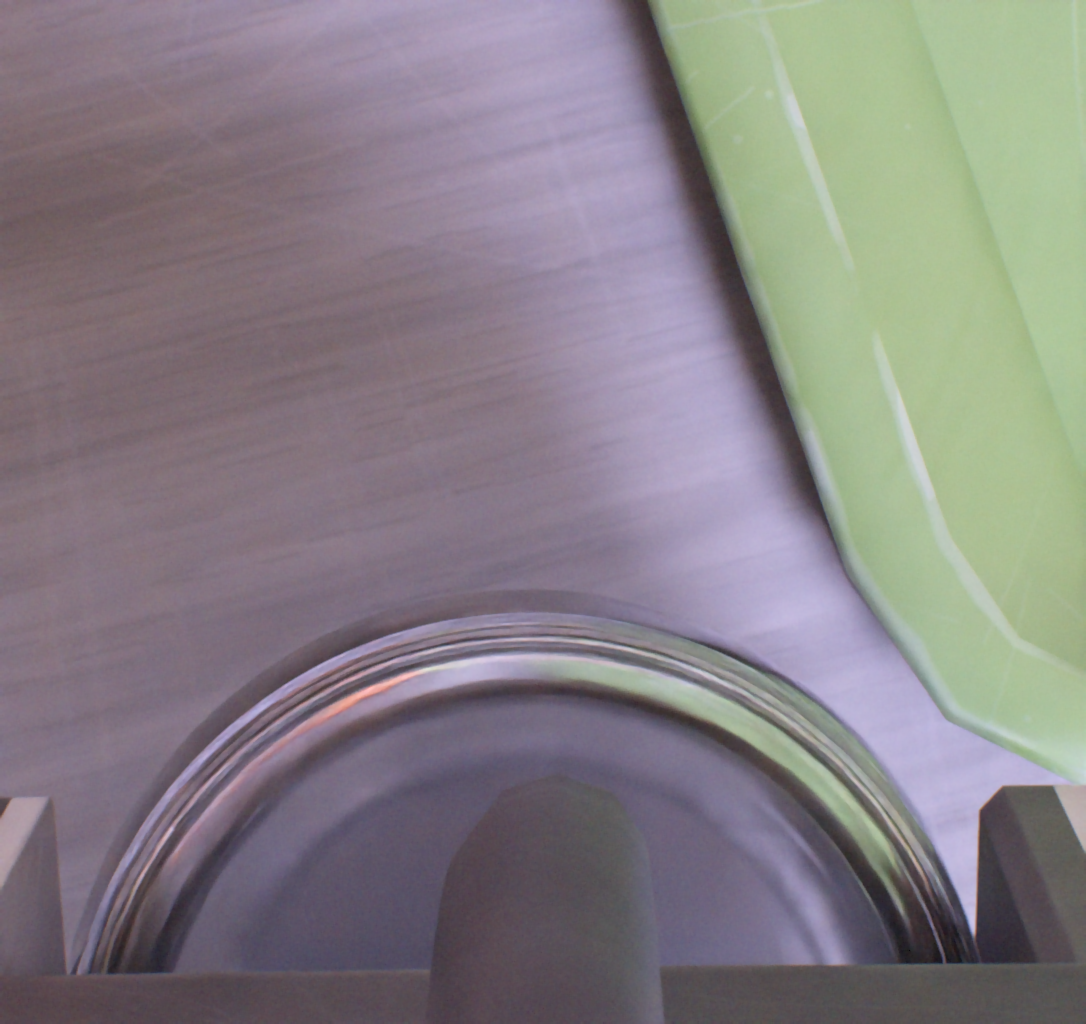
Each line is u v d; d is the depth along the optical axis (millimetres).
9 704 313
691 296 320
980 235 316
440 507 317
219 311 318
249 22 322
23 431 316
